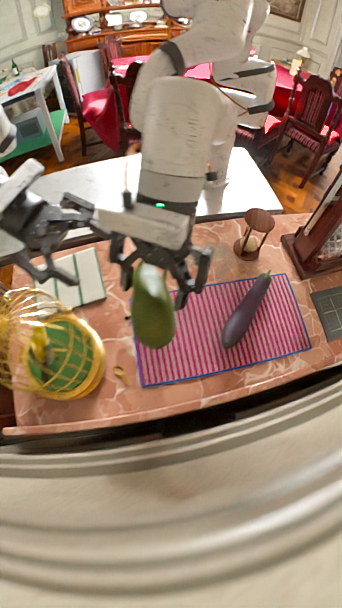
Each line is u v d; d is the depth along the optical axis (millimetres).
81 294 565
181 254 303
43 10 1331
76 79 1897
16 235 308
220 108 202
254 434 266
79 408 475
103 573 56
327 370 920
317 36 1895
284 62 2573
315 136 1484
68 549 72
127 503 151
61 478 239
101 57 1880
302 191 1921
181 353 520
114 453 266
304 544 53
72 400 481
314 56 2290
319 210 457
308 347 523
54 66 1600
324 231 469
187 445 269
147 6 1704
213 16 169
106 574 55
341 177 360
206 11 169
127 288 377
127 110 1549
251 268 603
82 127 1768
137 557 64
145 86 233
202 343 528
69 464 254
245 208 703
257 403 714
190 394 491
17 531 82
